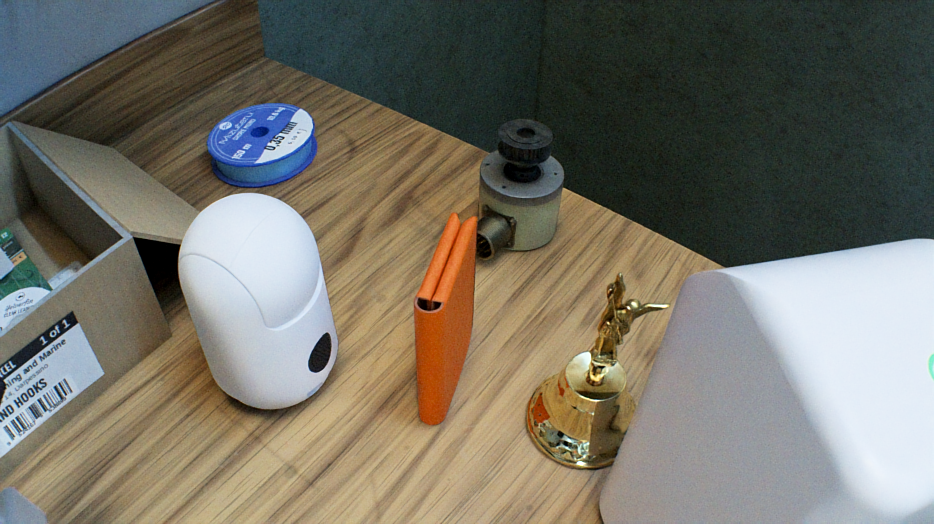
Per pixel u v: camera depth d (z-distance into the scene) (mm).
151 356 391
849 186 949
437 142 555
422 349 322
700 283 201
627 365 400
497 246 442
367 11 785
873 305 165
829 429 142
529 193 435
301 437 359
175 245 462
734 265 1186
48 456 333
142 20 527
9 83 441
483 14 989
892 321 161
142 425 356
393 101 914
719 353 193
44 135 444
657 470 247
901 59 780
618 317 308
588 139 1241
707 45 980
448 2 905
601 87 1156
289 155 503
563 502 336
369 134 561
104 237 375
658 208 1229
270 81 625
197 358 393
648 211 1248
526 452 357
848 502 134
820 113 917
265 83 623
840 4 799
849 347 155
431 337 314
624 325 308
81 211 384
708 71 1005
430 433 364
